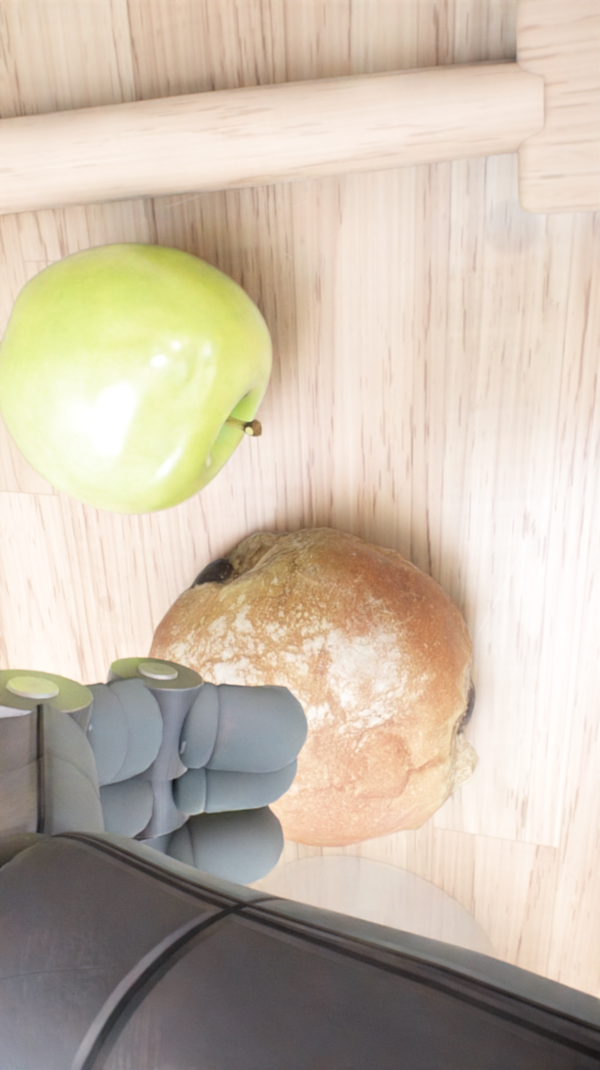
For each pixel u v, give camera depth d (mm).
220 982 70
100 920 75
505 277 248
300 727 152
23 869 81
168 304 220
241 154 214
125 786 158
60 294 222
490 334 255
